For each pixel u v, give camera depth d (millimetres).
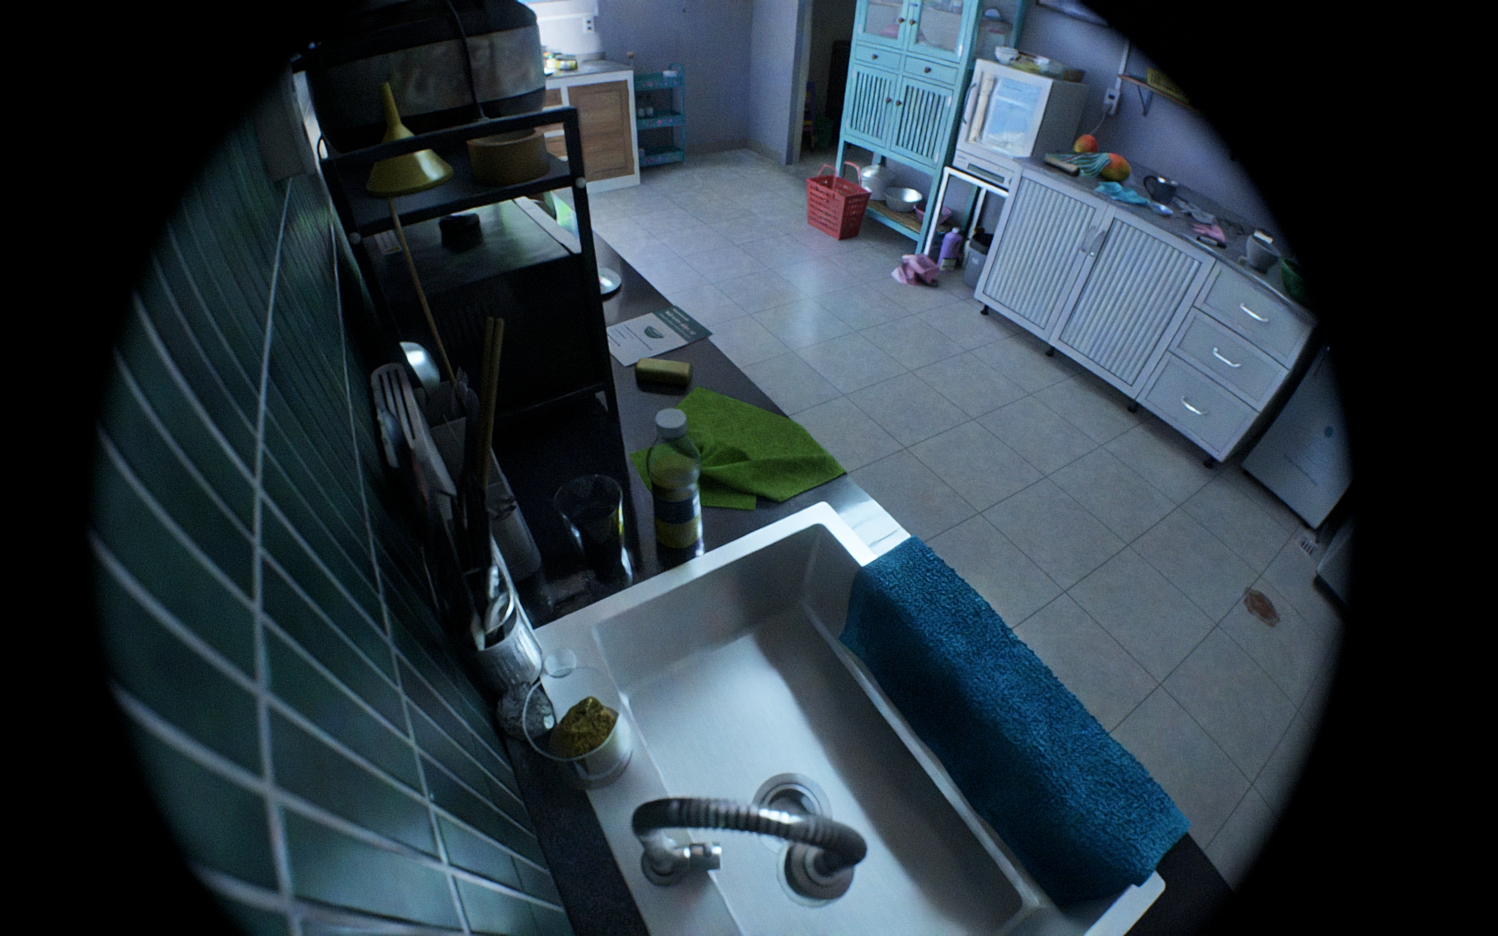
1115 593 1756
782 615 941
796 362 2584
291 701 189
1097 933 464
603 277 1236
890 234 3632
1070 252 2320
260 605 198
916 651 688
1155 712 1482
